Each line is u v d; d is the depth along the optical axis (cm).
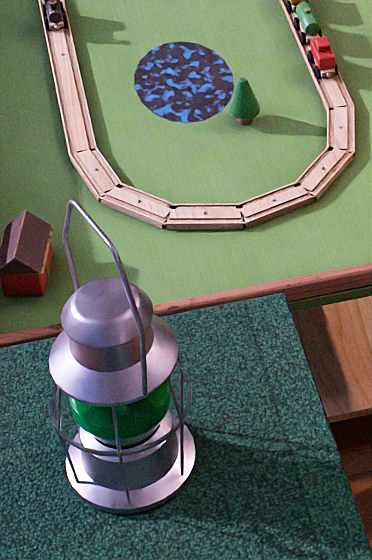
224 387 153.5
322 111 210.0
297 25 223.1
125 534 139.4
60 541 138.8
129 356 130.4
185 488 143.5
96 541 138.8
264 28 226.0
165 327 136.7
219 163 201.1
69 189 197.0
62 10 226.7
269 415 150.6
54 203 194.8
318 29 219.4
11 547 138.3
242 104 204.4
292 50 221.5
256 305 162.7
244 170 200.0
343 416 207.9
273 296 163.8
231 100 212.0
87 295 130.1
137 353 131.0
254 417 150.4
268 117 208.9
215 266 185.5
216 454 146.7
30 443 147.9
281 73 217.0
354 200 195.2
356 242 188.9
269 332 159.6
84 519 140.7
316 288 180.2
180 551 137.9
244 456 146.5
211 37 224.2
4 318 178.6
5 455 146.7
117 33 225.1
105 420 147.5
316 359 215.3
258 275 184.3
